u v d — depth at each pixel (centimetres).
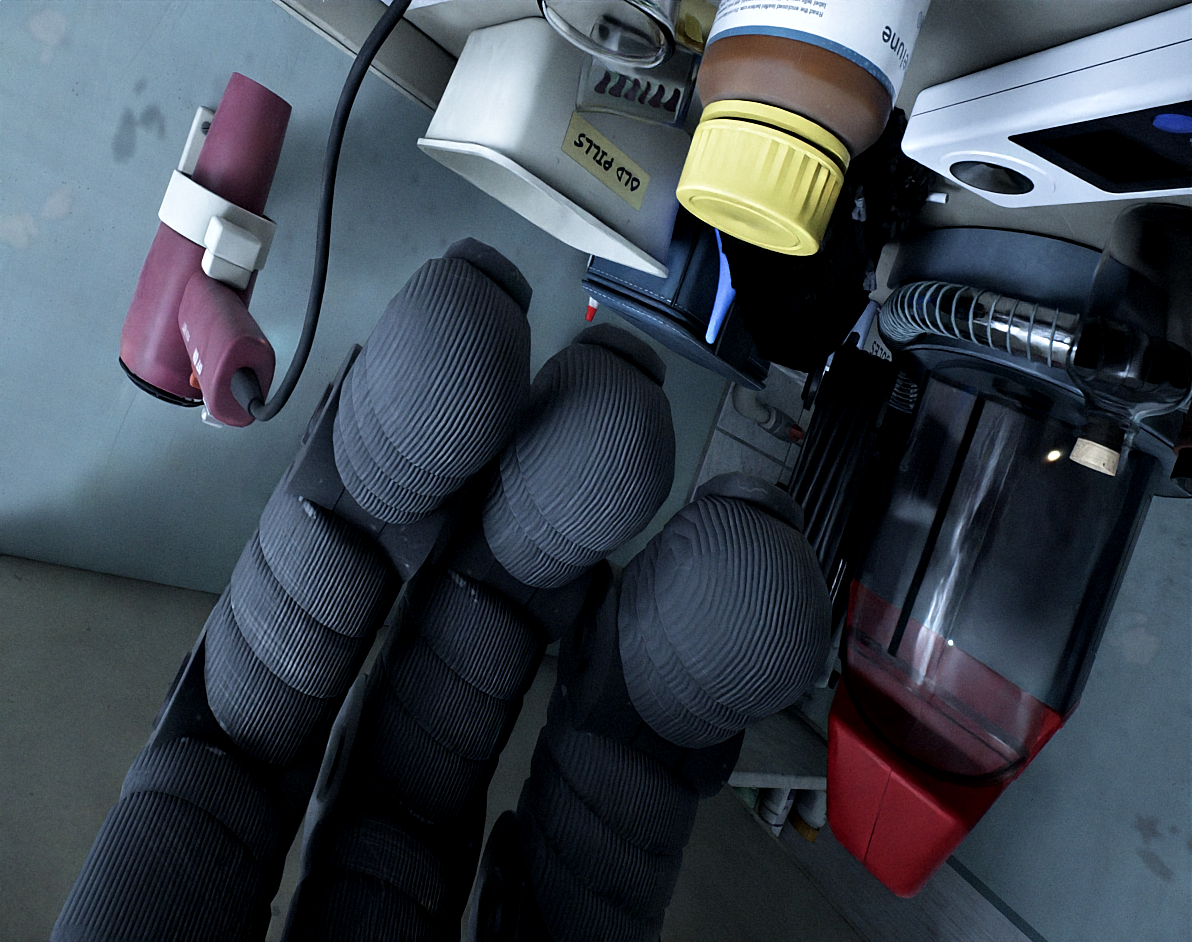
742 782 85.5
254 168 45.6
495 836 7.3
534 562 6.0
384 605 6.0
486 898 6.9
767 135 18.0
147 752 5.7
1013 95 24.8
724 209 19.5
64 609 50.3
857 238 35.5
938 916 99.8
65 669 45.4
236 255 41.5
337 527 5.8
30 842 34.5
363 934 5.6
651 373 5.7
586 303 78.0
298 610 5.7
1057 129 23.5
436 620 6.5
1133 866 86.1
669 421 5.5
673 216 49.5
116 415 54.7
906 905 103.0
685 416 90.5
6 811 35.3
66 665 45.7
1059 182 26.3
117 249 52.5
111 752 41.5
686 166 20.1
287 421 62.2
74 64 48.9
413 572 5.9
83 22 48.7
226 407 33.2
